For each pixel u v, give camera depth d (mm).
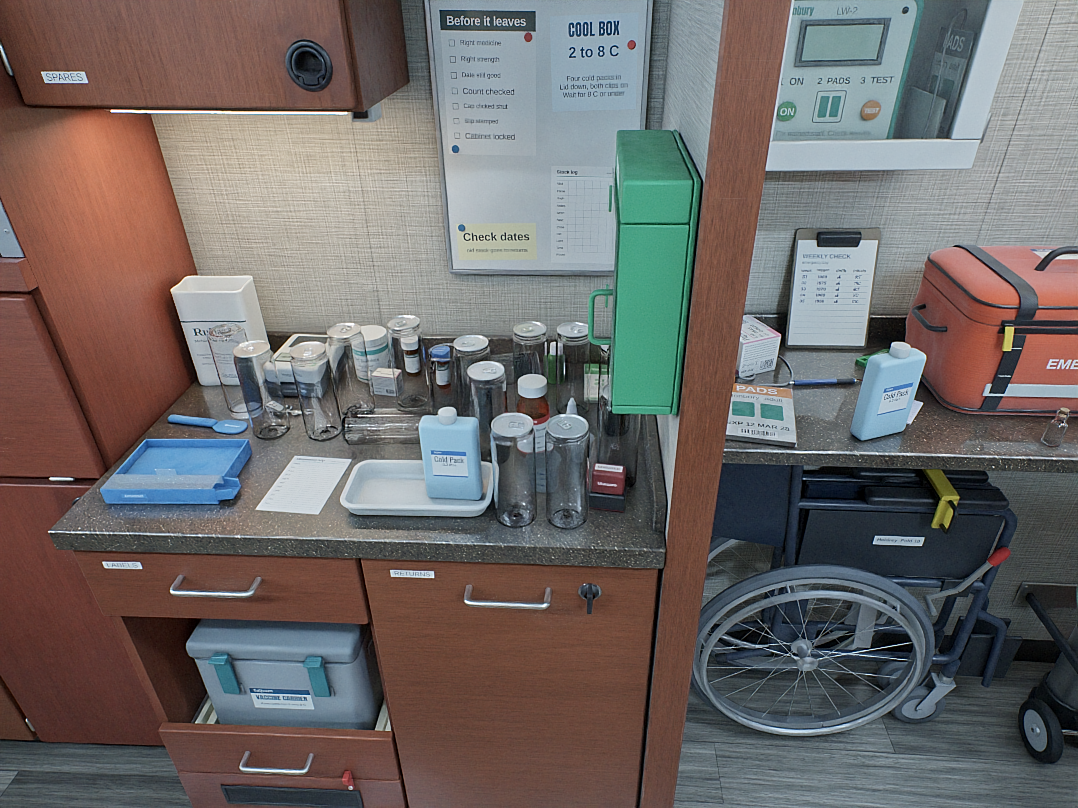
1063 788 1686
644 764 1375
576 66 1258
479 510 1117
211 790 1509
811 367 1387
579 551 1072
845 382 1325
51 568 1388
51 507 1304
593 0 1205
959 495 1447
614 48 1240
